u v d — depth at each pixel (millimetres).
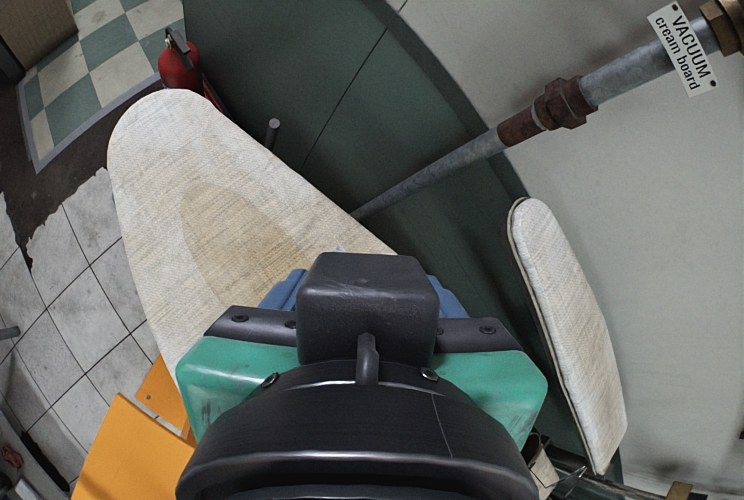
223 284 333
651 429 350
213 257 333
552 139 307
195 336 314
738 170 123
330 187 888
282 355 61
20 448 395
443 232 600
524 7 229
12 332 686
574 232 353
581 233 343
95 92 1007
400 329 54
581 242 350
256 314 81
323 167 843
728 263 163
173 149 329
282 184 373
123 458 287
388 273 63
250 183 359
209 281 328
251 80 855
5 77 736
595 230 322
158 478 301
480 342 70
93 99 1003
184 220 325
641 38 154
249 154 362
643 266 278
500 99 332
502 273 526
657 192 224
